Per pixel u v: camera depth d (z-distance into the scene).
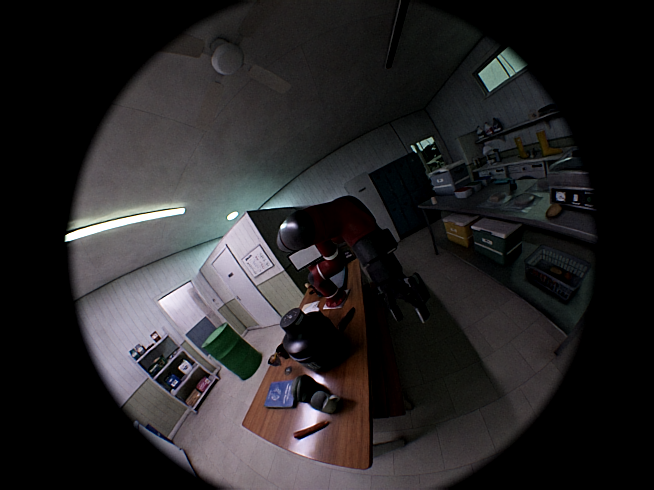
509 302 0.599
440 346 0.791
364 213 0.281
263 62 0.448
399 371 0.815
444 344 0.782
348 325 0.768
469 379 0.440
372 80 1.047
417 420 0.411
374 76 0.977
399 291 0.242
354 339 0.646
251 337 2.587
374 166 2.964
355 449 0.171
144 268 1.284
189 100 0.379
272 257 2.036
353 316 0.820
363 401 0.328
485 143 1.348
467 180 1.060
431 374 0.646
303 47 0.436
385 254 0.275
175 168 0.785
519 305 0.508
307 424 0.295
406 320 1.246
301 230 0.233
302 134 1.749
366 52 0.598
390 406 0.396
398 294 0.245
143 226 0.861
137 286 1.058
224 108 0.659
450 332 0.831
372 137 2.697
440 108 1.734
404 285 0.235
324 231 0.254
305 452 0.183
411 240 2.766
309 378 0.457
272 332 2.408
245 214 1.841
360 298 0.953
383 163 2.903
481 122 1.140
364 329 0.675
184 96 0.324
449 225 1.450
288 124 1.374
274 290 2.284
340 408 0.331
